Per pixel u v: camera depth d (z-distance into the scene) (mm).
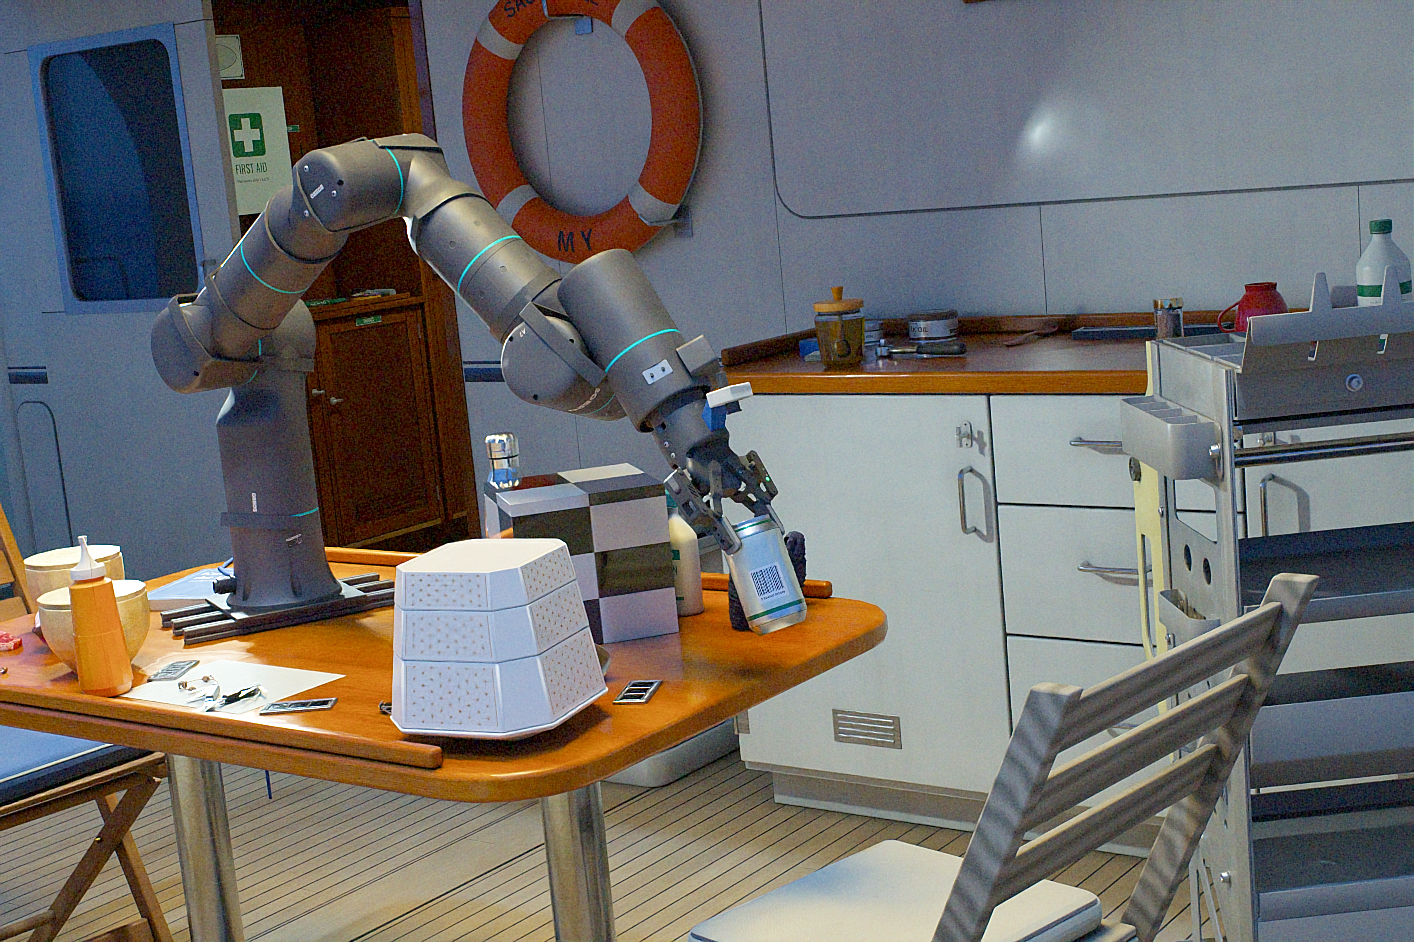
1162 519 2634
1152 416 2425
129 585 2586
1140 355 3509
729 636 2449
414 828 4115
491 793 1989
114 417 5821
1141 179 3848
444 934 3533
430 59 4888
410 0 4883
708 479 2151
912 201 4156
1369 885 2402
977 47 4001
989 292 4095
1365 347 2254
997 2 3957
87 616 2408
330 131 7120
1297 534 2688
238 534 2743
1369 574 2544
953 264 4133
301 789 4449
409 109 6923
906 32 4090
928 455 3602
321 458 6635
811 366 3803
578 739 2077
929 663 3684
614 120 4587
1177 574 2599
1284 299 3731
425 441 7026
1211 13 3705
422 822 4149
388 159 2423
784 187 4338
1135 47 3805
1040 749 1698
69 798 3126
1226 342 2628
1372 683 2703
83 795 3142
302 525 2747
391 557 3068
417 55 4903
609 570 2458
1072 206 3950
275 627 2725
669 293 4586
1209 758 2072
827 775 3895
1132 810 1978
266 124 6787
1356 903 2405
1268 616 1980
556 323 2213
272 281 2524
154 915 3351
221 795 2869
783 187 4339
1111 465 3390
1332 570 2583
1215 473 2355
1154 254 3867
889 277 4230
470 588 2028
